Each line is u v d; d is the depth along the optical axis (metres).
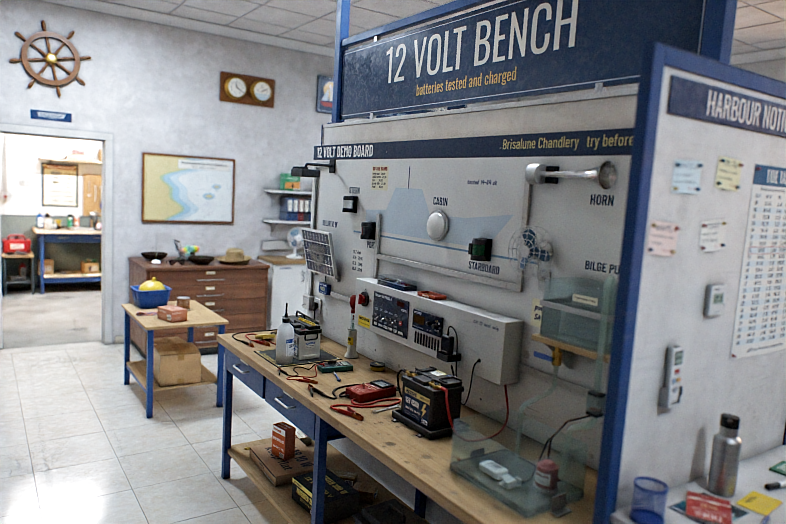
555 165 2.139
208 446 4.005
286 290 6.796
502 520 1.677
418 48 3.003
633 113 1.993
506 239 2.344
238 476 3.623
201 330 5.981
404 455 2.051
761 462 1.946
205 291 5.952
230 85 6.526
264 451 3.431
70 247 9.216
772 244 1.871
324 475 2.586
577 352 1.853
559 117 2.246
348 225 3.343
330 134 3.701
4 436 3.974
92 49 5.823
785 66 6.024
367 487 3.077
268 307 6.788
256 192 6.923
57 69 5.685
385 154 3.027
